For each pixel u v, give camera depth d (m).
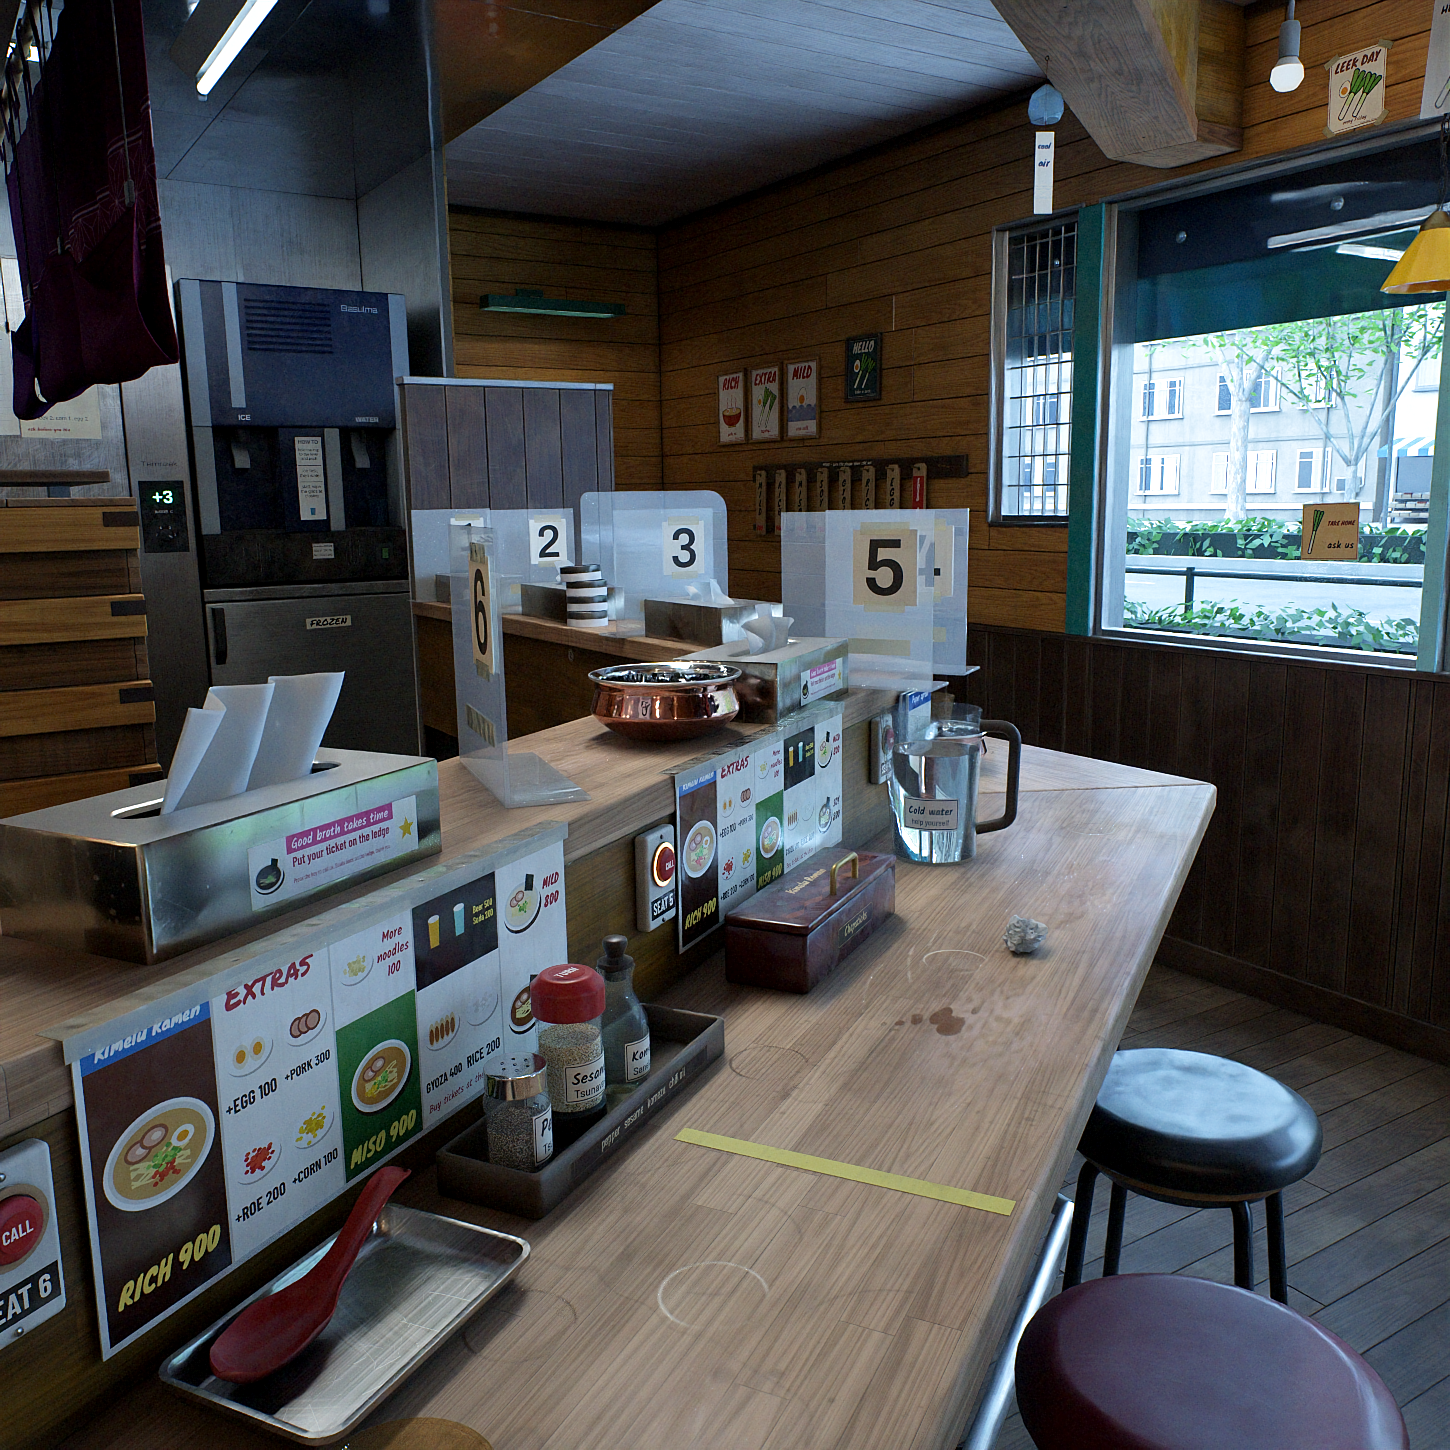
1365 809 3.115
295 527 4.282
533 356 5.377
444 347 4.342
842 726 1.549
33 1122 0.596
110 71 1.727
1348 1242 2.322
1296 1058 3.067
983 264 3.985
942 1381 0.656
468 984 0.891
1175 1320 1.154
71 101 2.088
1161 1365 1.096
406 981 0.830
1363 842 3.129
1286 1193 2.485
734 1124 0.926
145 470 3.925
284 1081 0.736
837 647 1.571
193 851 0.719
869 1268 0.752
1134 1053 1.692
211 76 3.176
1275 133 3.127
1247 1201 1.482
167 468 3.957
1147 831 1.697
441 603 3.117
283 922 0.768
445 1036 0.871
